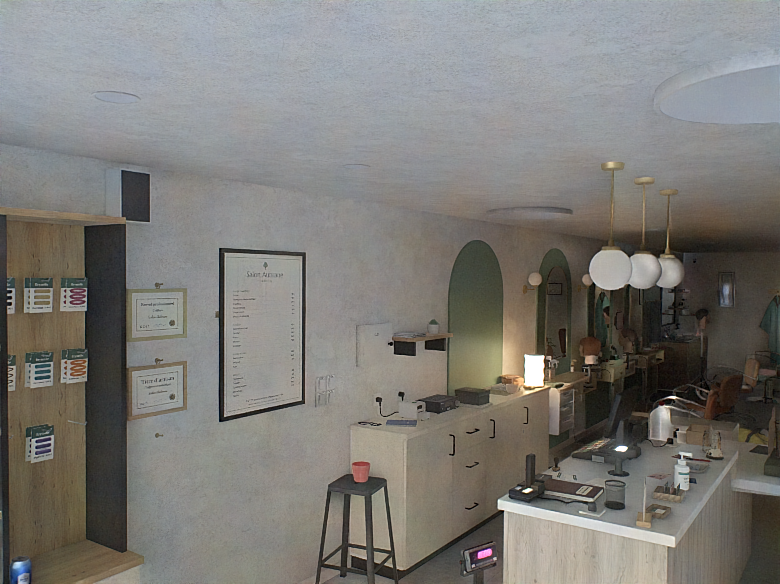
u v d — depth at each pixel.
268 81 1.673
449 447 4.462
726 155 2.612
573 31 1.316
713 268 11.874
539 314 6.694
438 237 5.099
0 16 1.266
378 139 2.367
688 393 10.831
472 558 3.433
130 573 2.605
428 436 4.240
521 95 1.781
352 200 4.230
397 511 4.079
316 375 3.991
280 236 3.714
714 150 2.513
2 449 2.280
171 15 1.253
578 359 7.719
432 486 4.295
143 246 3.008
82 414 2.774
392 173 3.140
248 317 3.521
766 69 1.430
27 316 2.580
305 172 3.133
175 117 2.064
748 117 1.850
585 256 7.825
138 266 2.989
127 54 1.478
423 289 4.943
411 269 4.805
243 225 3.490
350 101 1.857
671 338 10.898
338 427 4.173
